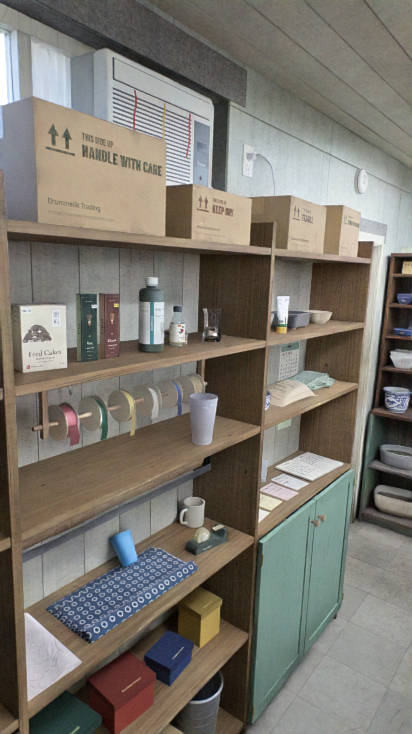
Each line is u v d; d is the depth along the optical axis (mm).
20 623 1013
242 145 1916
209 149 1679
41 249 1249
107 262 1424
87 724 1336
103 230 1030
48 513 1059
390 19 1500
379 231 3250
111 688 1474
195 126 1605
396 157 3227
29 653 1218
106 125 1025
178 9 1481
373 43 1656
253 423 1716
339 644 2512
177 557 1643
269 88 2004
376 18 1496
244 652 1895
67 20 1269
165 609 1414
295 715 2105
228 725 1937
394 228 3488
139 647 1782
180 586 1495
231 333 1719
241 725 1940
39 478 1229
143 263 1539
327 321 2365
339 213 1996
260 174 2046
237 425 1702
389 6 1429
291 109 2161
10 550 972
